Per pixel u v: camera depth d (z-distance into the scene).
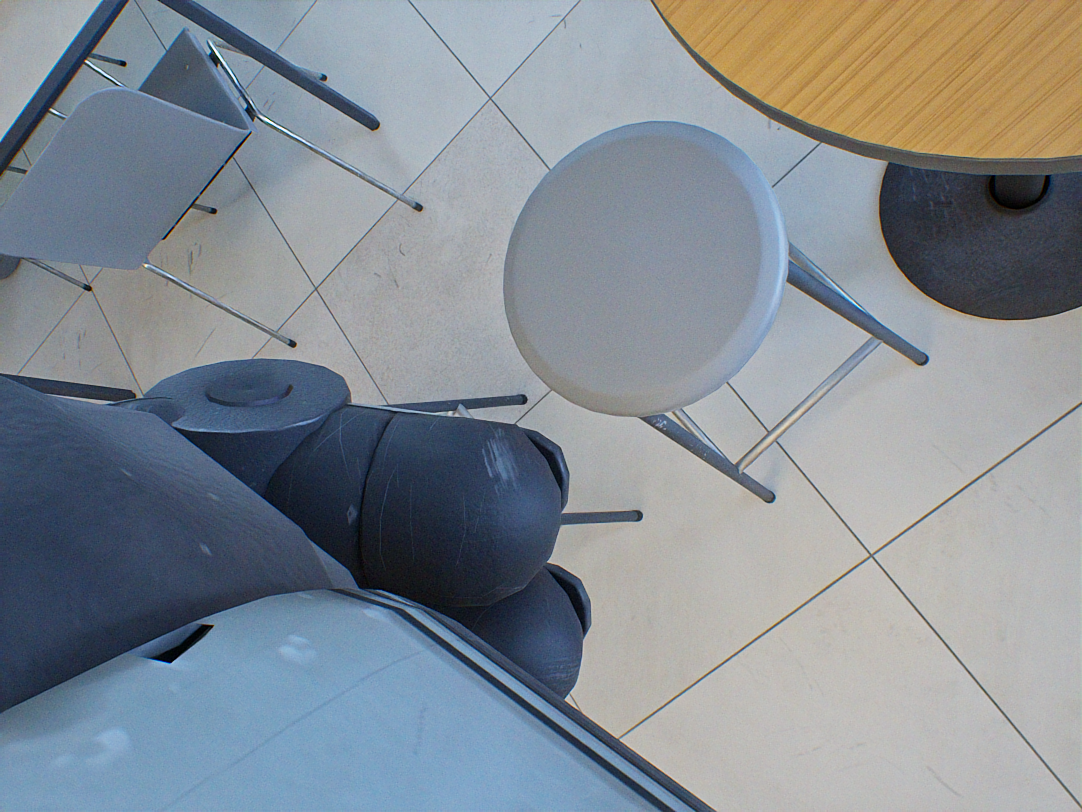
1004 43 0.517
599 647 1.711
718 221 0.895
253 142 2.327
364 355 2.070
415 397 1.986
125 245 1.683
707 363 0.886
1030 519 1.390
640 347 0.921
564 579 0.126
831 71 0.564
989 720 1.388
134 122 1.445
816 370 1.572
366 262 2.097
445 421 0.102
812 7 0.574
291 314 2.195
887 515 1.490
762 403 1.611
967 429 1.446
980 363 1.448
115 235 1.639
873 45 0.553
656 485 1.691
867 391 1.527
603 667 1.703
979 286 1.443
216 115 1.744
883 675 1.467
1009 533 1.402
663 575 1.666
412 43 2.102
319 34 2.253
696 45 0.610
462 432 0.099
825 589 1.526
